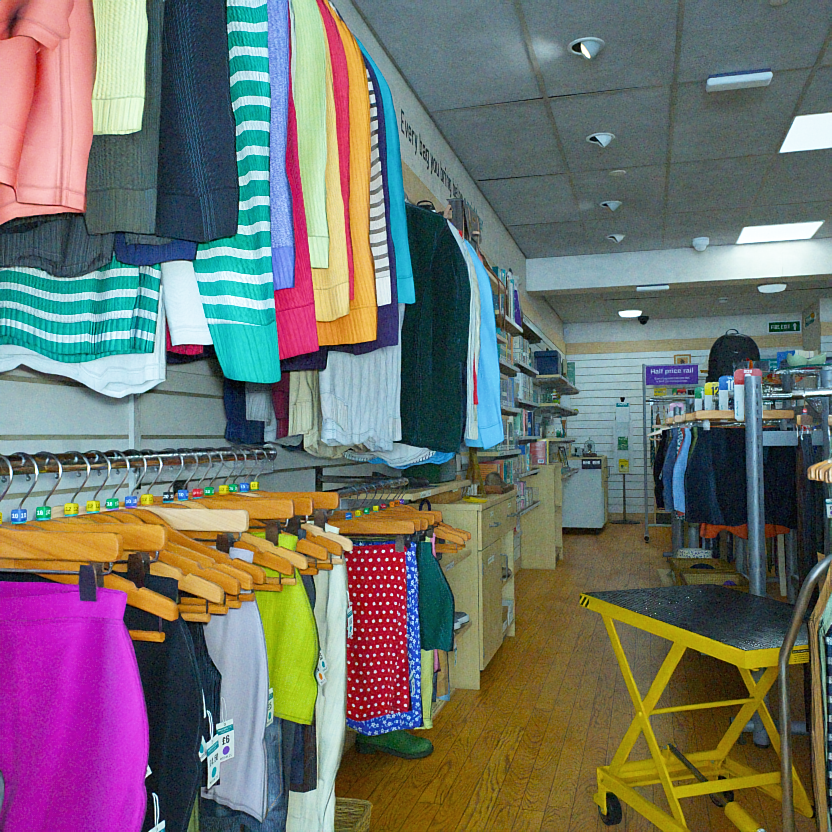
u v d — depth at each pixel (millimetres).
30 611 958
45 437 1530
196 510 1258
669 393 10820
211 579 1117
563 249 7431
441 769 2786
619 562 7297
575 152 4907
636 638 4557
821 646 1238
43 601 957
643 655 4204
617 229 6739
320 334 1372
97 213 902
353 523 2142
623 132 4600
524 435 6094
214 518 1248
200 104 900
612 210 5966
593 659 4135
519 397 5970
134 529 1033
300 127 1217
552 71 3832
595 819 2418
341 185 1318
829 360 3151
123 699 924
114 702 929
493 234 6136
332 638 1580
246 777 1220
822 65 3805
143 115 894
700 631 1965
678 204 6037
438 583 2237
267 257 974
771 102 4217
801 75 3910
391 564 2118
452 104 4189
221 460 1467
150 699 1021
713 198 5898
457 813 2462
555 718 3277
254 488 1635
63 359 1055
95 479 1646
